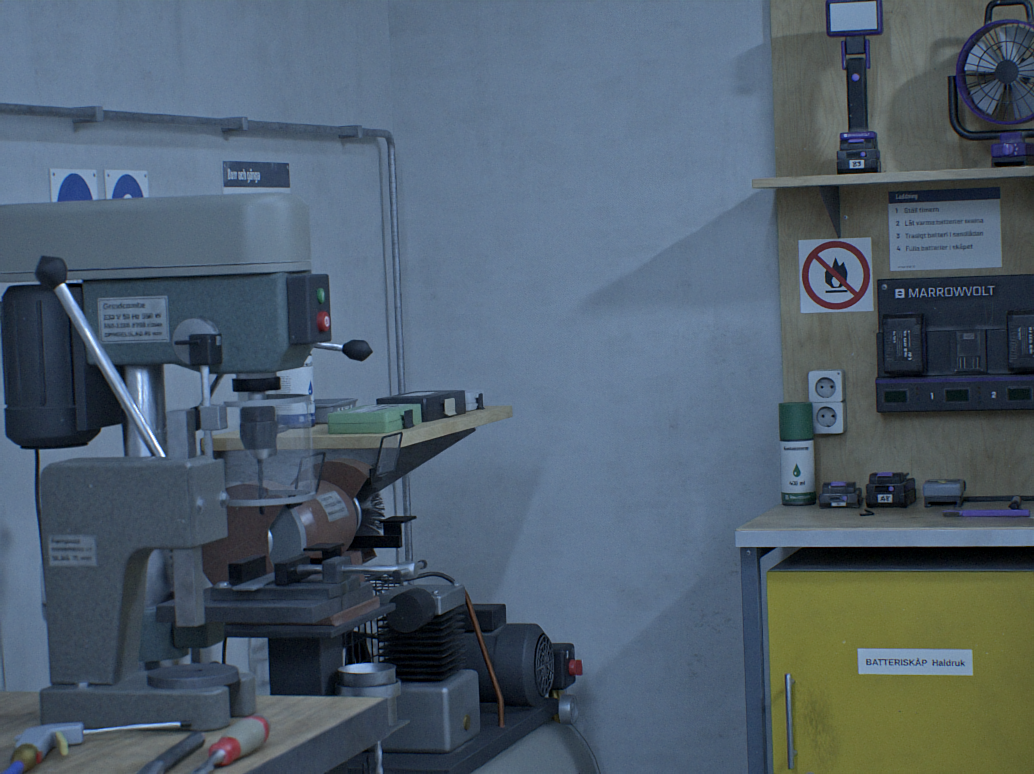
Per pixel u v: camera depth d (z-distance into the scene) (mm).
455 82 5186
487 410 4675
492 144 5173
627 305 5114
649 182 5084
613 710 5180
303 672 3965
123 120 3978
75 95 3900
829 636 4588
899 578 4544
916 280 4912
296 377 4405
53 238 3419
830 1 4814
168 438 2933
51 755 2792
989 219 4882
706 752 5129
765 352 5039
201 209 3354
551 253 5152
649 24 5062
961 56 4764
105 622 2945
